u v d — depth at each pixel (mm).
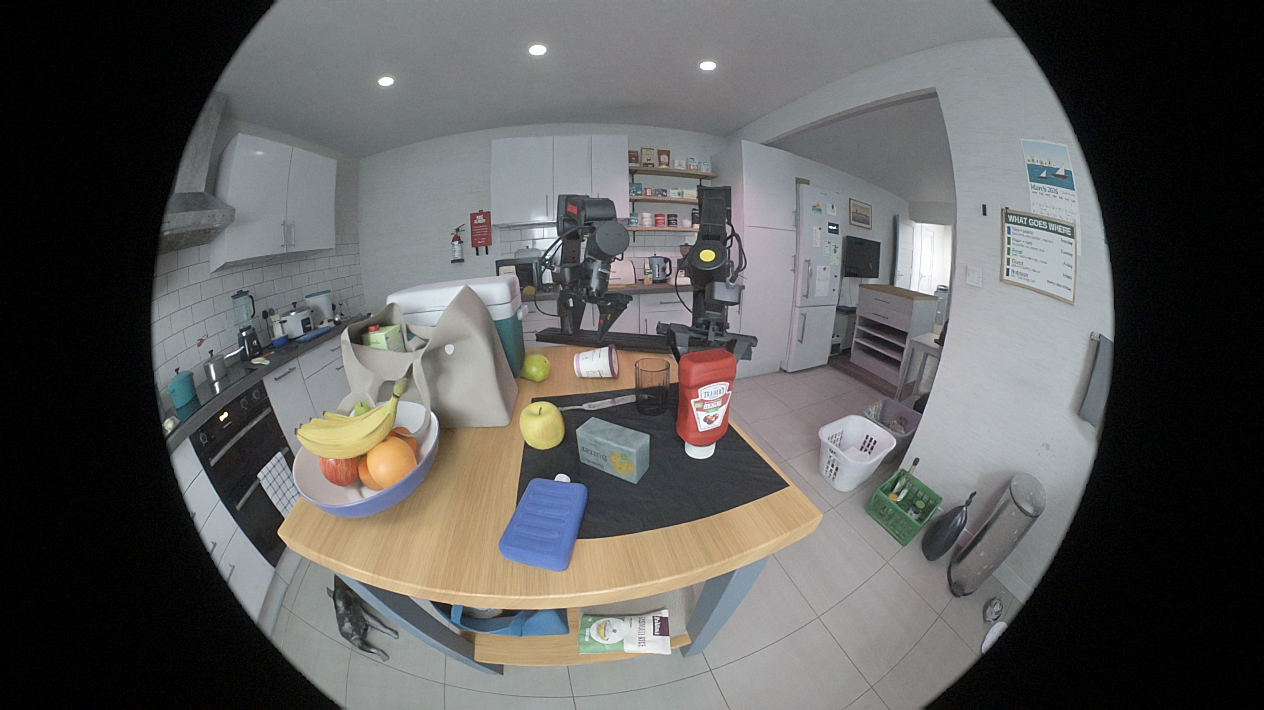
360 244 1953
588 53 1170
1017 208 335
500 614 452
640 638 444
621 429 398
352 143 1361
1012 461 346
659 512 317
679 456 424
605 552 260
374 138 1468
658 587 227
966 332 711
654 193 2364
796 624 550
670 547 265
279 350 728
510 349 672
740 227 2244
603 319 531
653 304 2179
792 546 921
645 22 907
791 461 1481
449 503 301
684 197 2429
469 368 460
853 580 641
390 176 1881
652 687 406
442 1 487
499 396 481
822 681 263
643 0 739
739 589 345
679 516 309
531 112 1868
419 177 1975
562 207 732
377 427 261
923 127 1141
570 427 504
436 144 1932
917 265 3832
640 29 966
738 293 385
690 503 329
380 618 402
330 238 1282
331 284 1574
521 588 203
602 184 2109
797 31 778
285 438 625
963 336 729
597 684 416
